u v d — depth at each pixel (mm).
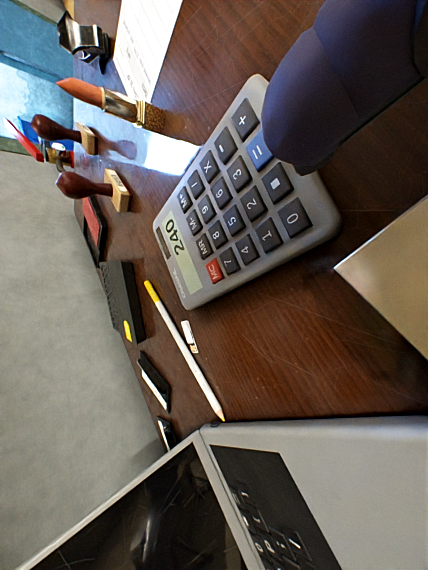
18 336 375
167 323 247
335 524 119
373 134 83
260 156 106
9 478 295
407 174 79
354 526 110
